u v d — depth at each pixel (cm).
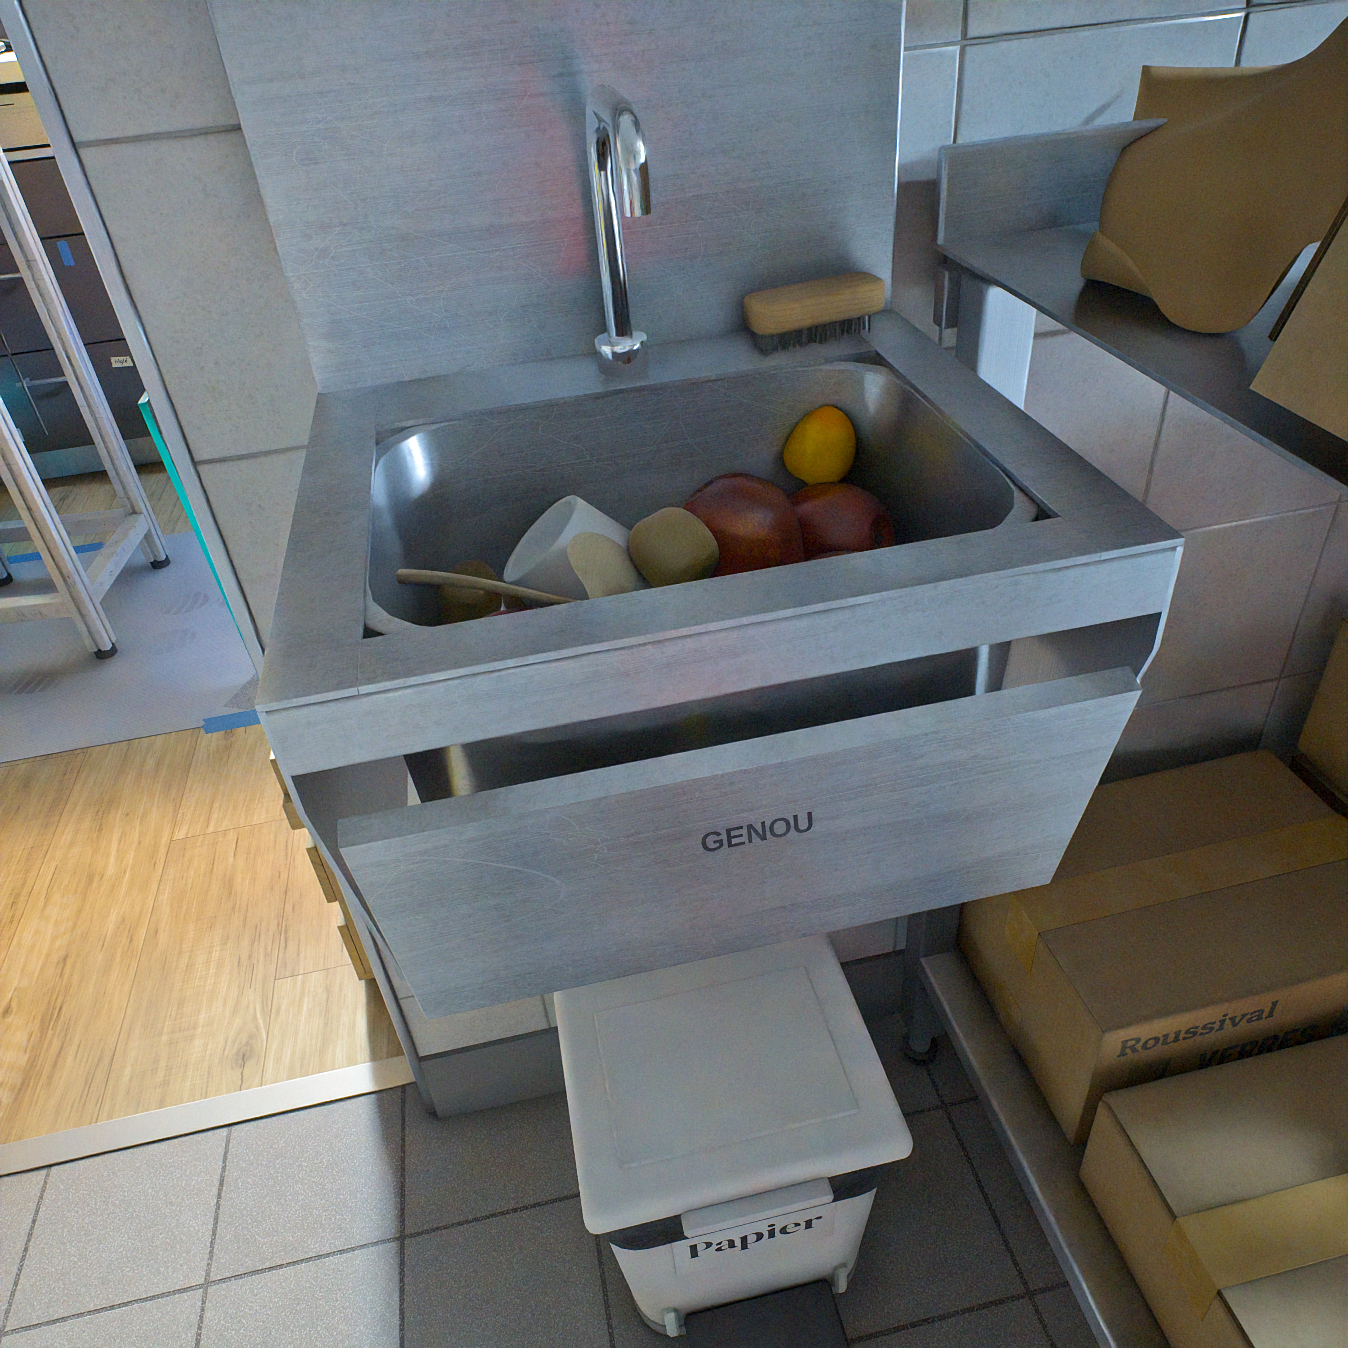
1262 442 44.3
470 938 52.0
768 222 68.3
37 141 228.2
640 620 43.7
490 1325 101.4
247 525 76.2
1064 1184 88.5
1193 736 110.5
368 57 58.7
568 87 61.5
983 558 45.6
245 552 77.3
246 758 175.4
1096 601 46.8
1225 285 56.8
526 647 42.8
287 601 47.3
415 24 58.3
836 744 46.9
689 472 69.3
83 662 203.1
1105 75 70.4
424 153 62.0
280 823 161.8
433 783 51.6
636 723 48.7
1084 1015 83.6
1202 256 59.6
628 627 43.4
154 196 63.2
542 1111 119.2
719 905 55.1
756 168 66.2
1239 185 59.5
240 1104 122.7
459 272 66.2
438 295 66.7
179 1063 128.2
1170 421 87.3
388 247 64.5
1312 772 103.3
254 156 60.3
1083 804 55.5
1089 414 85.3
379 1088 123.0
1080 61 69.6
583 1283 103.9
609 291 64.6
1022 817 55.1
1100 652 53.9
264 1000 134.8
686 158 65.1
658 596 45.2
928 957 108.2
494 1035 115.2
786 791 48.3
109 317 250.7
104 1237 111.4
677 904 54.0
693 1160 82.6
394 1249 108.0
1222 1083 81.6
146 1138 120.1
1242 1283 70.1
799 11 61.7
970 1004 103.3
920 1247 104.2
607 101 51.3
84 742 182.2
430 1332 101.4
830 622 44.4
